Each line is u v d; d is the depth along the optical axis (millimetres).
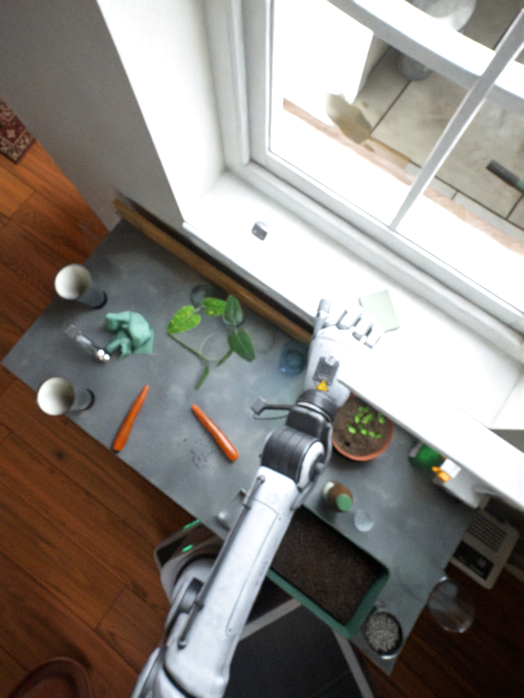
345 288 927
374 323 712
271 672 1537
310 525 953
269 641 1551
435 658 1729
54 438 1895
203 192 957
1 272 2047
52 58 684
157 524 1824
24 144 2171
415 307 918
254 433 1054
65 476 1863
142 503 1840
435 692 1711
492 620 1754
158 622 1751
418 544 1004
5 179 2141
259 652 1547
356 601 922
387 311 897
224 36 631
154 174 829
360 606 922
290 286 929
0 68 894
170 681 497
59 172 2149
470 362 895
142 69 583
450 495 1025
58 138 1045
